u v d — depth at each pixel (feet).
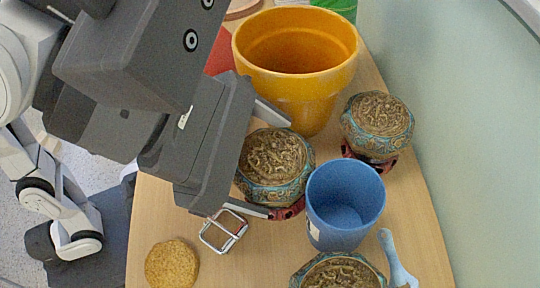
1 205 4.684
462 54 0.858
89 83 0.295
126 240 3.746
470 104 0.857
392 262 0.997
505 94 0.671
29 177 2.319
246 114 0.853
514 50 0.598
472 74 0.821
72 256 3.245
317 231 0.913
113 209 4.034
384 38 1.517
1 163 2.055
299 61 1.409
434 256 0.993
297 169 0.961
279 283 0.993
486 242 0.782
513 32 0.585
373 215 0.959
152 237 1.113
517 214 0.636
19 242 4.207
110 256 3.600
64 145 5.564
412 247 1.027
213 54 1.200
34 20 0.466
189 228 1.133
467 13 0.777
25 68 0.443
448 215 1.043
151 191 1.237
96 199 4.138
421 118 1.234
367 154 1.082
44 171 2.469
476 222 0.849
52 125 0.542
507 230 0.678
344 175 1.018
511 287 0.620
